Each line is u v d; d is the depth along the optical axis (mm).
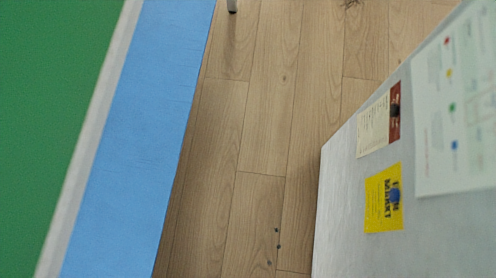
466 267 292
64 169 321
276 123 1216
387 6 1352
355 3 1361
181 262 1083
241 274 1066
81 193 386
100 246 884
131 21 443
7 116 240
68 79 305
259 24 1344
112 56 390
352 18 1340
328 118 1215
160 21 1091
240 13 1364
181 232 1111
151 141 968
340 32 1322
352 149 730
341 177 797
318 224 1006
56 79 288
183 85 1019
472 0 334
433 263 346
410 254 400
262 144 1194
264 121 1219
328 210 893
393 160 491
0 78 228
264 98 1247
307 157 1174
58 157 308
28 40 248
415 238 393
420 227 384
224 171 1169
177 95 1009
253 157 1181
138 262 869
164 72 1034
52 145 297
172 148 960
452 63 357
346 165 764
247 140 1200
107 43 363
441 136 361
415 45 1294
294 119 1218
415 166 410
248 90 1259
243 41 1323
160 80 1026
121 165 949
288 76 1271
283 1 1375
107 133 980
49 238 322
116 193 926
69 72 305
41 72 268
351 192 694
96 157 959
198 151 1193
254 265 1073
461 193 314
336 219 792
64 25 287
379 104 586
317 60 1287
